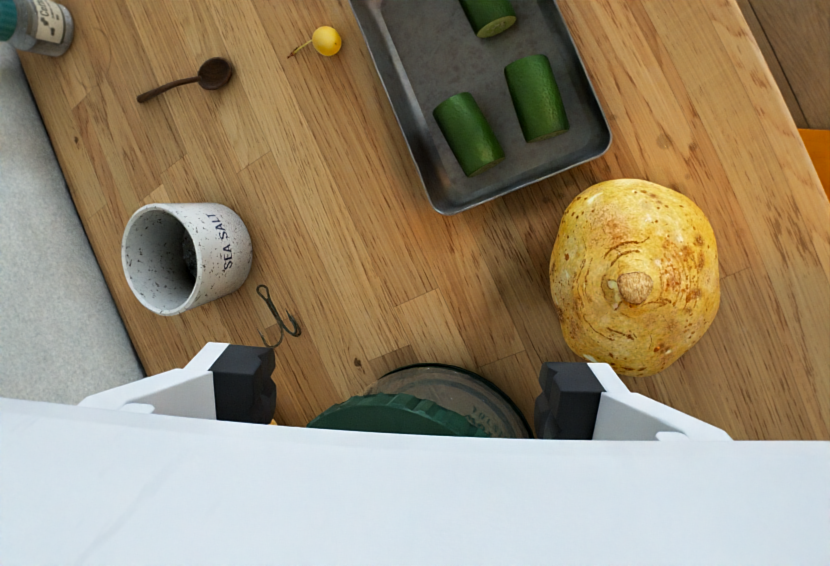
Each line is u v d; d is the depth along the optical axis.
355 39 0.424
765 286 0.348
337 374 0.486
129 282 0.455
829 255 0.329
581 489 0.059
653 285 0.295
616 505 0.057
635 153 0.365
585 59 0.365
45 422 0.065
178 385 0.096
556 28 0.363
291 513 0.054
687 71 0.342
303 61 0.444
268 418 0.119
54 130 0.572
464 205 0.409
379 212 0.443
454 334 0.439
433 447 0.067
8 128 0.543
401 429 0.342
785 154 0.329
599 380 0.109
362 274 0.459
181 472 0.058
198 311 0.533
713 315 0.314
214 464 0.060
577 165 0.352
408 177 0.429
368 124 0.433
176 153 0.510
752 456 0.065
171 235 0.497
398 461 0.064
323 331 0.483
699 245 0.300
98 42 0.525
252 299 0.505
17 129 0.552
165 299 0.468
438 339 0.444
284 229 0.479
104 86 0.532
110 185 0.551
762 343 0.354
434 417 0.339
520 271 0.410
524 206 0.400
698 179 0.352
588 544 0.051
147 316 0.563
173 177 0.516
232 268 0.462
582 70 0.344
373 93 0.427
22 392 0.459
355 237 0.455
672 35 0.341
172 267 0.501
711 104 0.340
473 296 0.427
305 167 0.460
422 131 0.413
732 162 0.342
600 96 0.366
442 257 0.431
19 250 0.507
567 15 0.363
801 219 0.332
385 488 0.059
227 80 0.463
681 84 0.345
